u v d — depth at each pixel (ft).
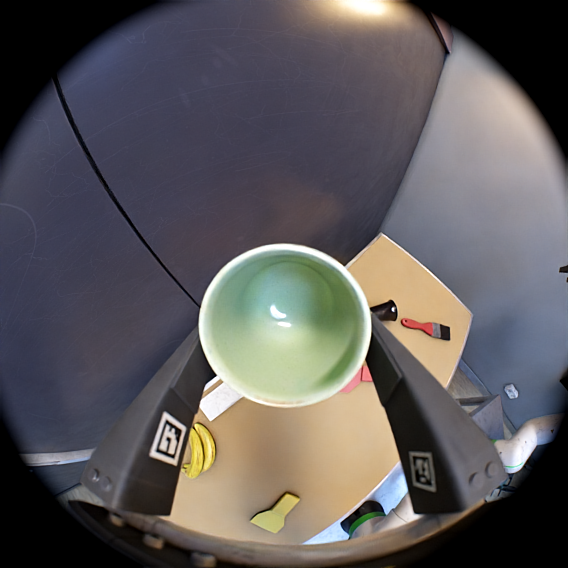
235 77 0.384
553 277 0.868
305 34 0.308
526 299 1.475
